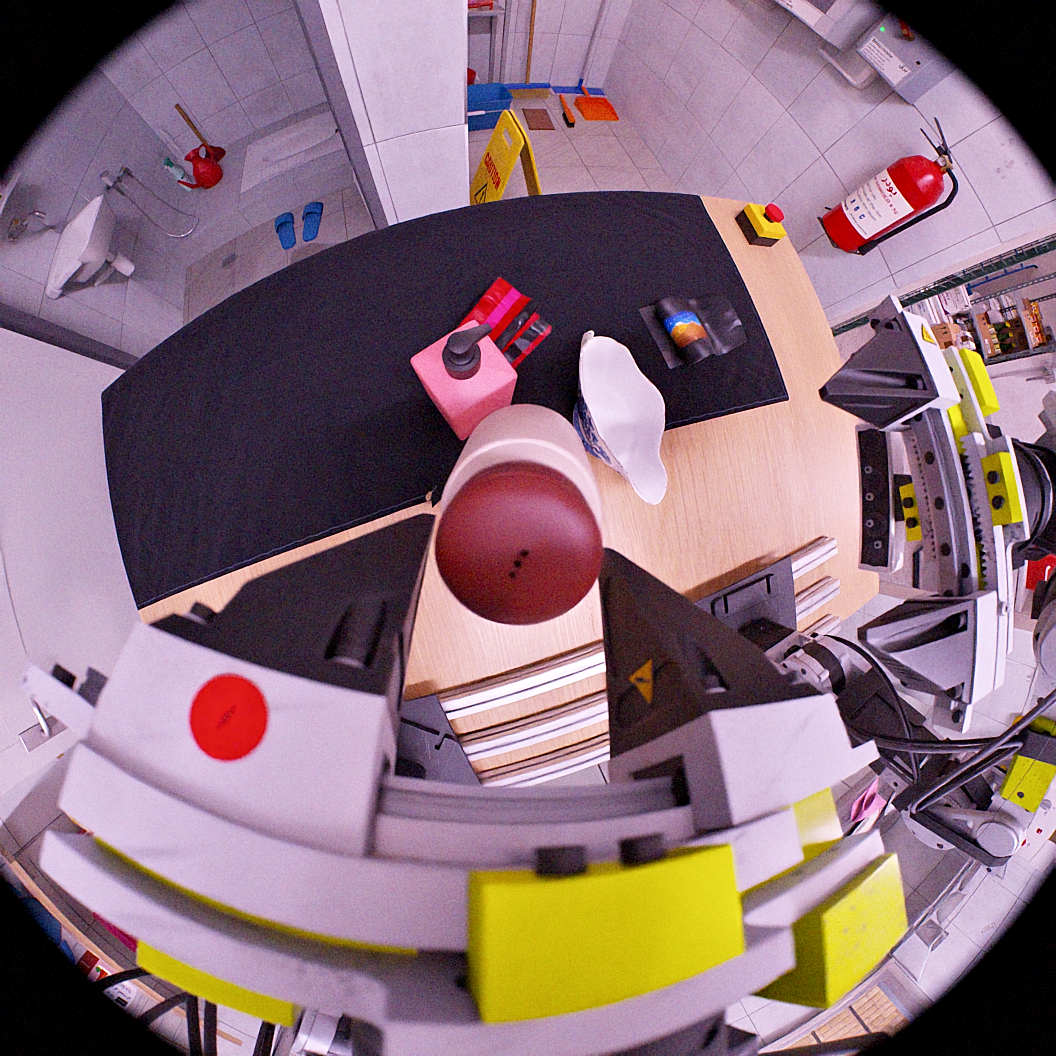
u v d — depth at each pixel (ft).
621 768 0.230
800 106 1.474
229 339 1.294
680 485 1.584
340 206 3.699
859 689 0.837
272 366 1.341
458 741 1.441
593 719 1.512
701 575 1.627
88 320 1.704
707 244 1.521
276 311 1.317
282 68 1.824
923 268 1.499
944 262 1.248
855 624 3.754
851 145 1.350
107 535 1.821
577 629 1.575
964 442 0.256
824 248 2.506
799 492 1.672
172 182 2.427
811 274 2.883
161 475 1.293
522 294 1.445
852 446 1.712
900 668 0.254
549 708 1.590
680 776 0.176
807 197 2.288
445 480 1.466
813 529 1.701
